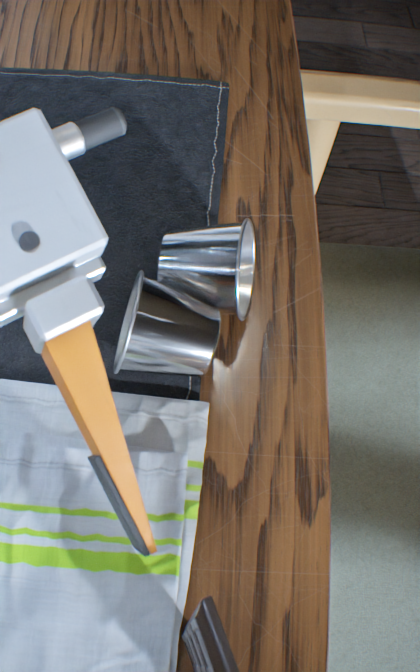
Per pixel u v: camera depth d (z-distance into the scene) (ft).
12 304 0.703
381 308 2.465
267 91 1.575
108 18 1.697
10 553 1.217
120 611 1.176
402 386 2.355
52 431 1.293
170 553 1.192
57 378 0.726
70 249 0.678
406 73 4.734
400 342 2.413
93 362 0.685
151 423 1.286
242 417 1.300
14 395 1.323
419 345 2.404
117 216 1.456
